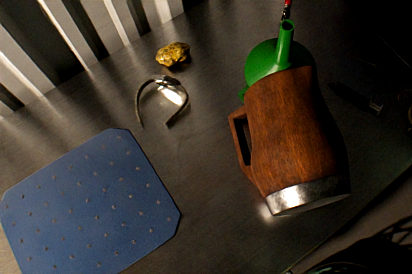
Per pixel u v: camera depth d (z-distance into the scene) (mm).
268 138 527
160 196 589
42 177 601
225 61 715
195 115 663
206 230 567
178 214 575
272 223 572
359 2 1030
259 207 584
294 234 562
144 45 734
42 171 606
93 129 650
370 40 734
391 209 1389
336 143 521
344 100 673
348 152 626
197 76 701
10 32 546
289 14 761
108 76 701
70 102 675
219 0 784
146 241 553
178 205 587
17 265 531
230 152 630
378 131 643
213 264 541
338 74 699
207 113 665
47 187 592
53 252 540
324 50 724
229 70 706
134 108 670
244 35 743
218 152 630
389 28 1566
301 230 565
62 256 538
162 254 548
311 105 544
